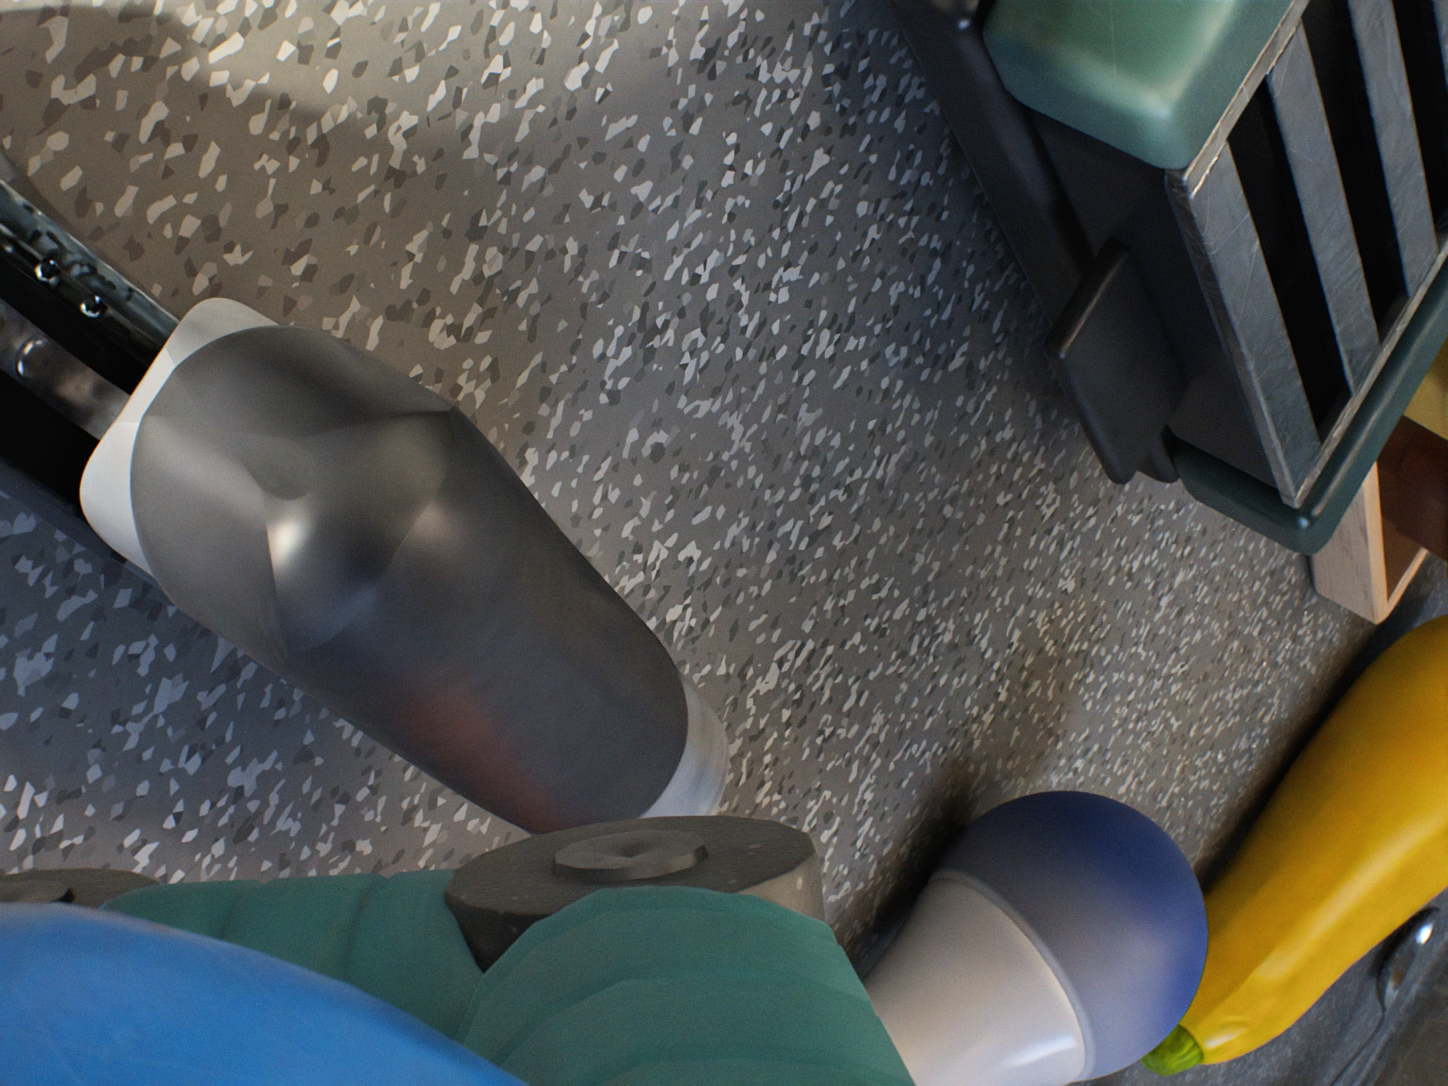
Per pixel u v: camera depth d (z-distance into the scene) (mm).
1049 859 586
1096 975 579
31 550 315
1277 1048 1036
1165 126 385
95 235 300
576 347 393
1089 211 441
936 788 594
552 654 265
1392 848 803
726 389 435
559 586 261
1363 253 536
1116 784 701
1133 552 629
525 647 255
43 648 325
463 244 359
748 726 500
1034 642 602
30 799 337
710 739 333
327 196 331
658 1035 97
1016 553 569
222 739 365
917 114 445
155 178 304
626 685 293
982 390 517
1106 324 451
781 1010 101
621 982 104
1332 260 475
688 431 431
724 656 479
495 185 358
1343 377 516
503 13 342
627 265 394
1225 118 404
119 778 350
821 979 107
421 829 420
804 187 425
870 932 603
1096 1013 581
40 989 65
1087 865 584
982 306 499
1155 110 382
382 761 402
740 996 102
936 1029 578
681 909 114
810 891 122
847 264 449
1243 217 429
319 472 221
